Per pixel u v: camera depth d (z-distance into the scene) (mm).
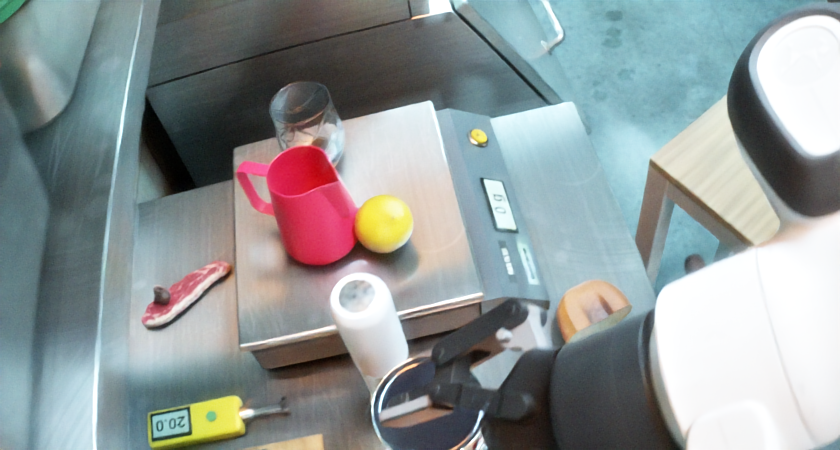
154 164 1244
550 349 327
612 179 2002
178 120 1064
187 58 976
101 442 318
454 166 908
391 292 789
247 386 840
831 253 221
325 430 794
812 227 232
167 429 789
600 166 962
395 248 789
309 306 793
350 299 613
